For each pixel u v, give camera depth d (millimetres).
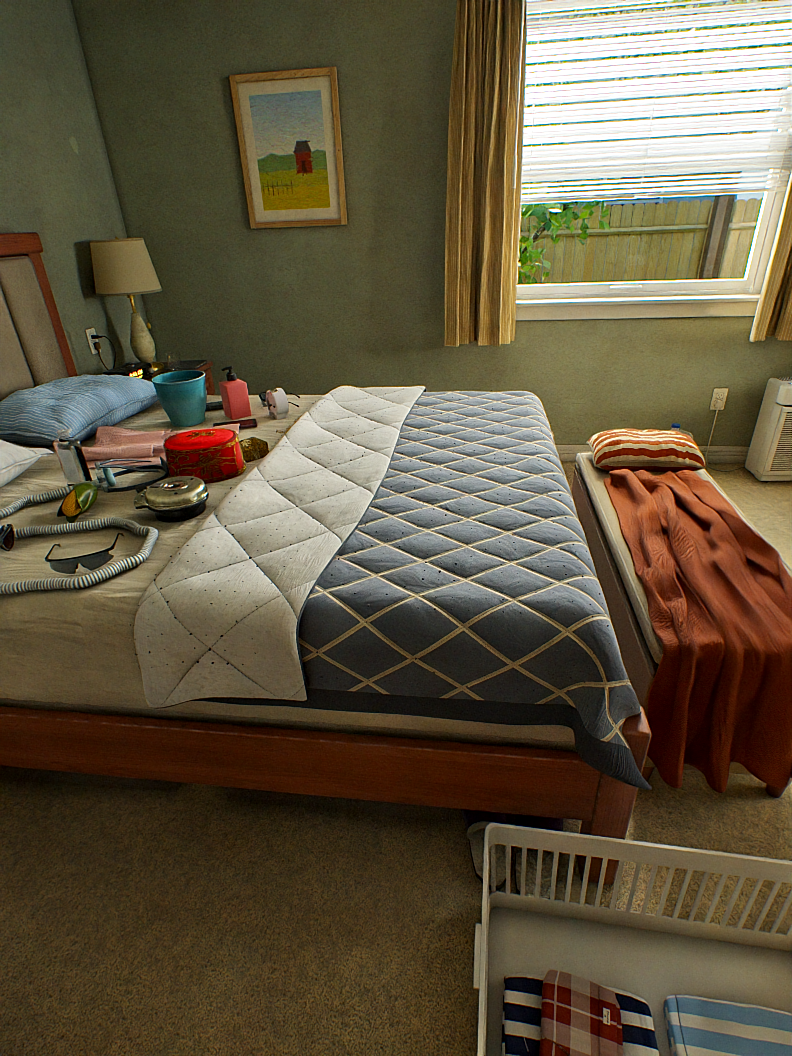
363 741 1102
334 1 2423
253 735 1128
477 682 1010
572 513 1339
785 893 1175
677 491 1716
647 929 1123
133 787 1460
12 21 2236
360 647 1009
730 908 1057
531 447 1680
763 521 2552
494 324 2786
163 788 1454
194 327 3182
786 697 1125
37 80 2369
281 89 2588
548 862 1228
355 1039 992
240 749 1152
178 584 1079
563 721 1030
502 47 2340
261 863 1273
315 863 1268
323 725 1146
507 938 1120
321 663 1038
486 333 2822
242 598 1035
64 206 2543
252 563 1140
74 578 1121
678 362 2937
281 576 1086
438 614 1000
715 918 1138
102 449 1729
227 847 1309
